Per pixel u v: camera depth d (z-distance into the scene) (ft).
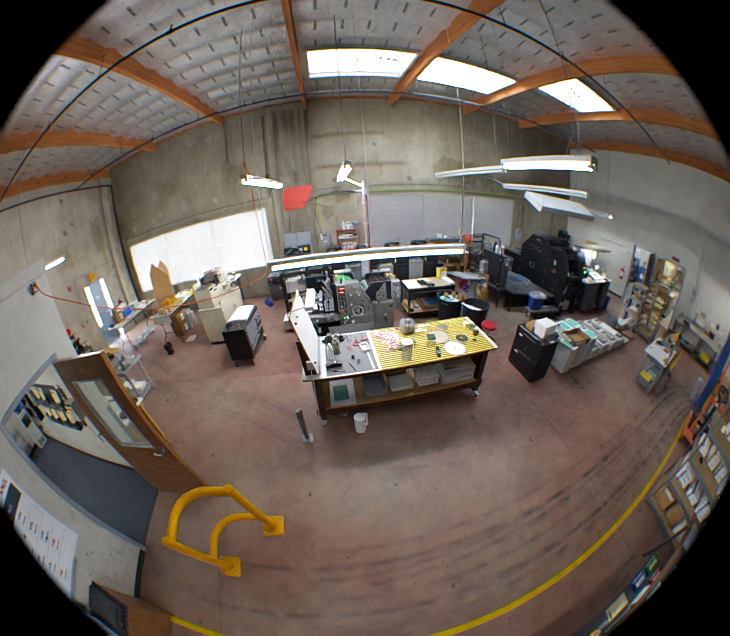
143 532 4.280
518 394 10.300
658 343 7.320
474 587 3.500
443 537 5.356
